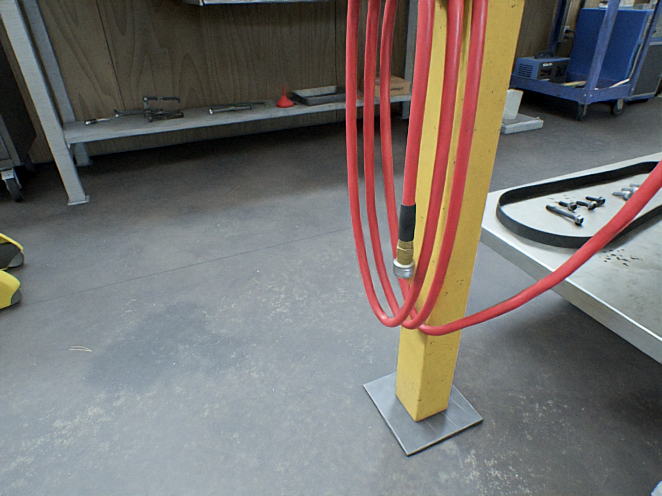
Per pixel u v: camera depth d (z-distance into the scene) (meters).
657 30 2.770
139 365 0.998
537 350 1.019
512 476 0.759
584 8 3.005
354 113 0.615
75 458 0.802
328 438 0.829
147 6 2.052
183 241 1.487
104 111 2.184
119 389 0.939
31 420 0.875
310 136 2.512
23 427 0.861
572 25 3.185
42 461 0.798
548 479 0.754
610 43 2.894
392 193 0.669
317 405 0.895
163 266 1.355
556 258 0.820
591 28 2.988
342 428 0.847
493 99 0.542
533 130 2.544
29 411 0.894
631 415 0.862
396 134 2.519
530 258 0.829
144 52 2.135
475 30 0.428
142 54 2.136
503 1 0.481
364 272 0.713
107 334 1.090
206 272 1.322
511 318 1.118
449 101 0.446
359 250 0.705
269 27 2.321
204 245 1.462
